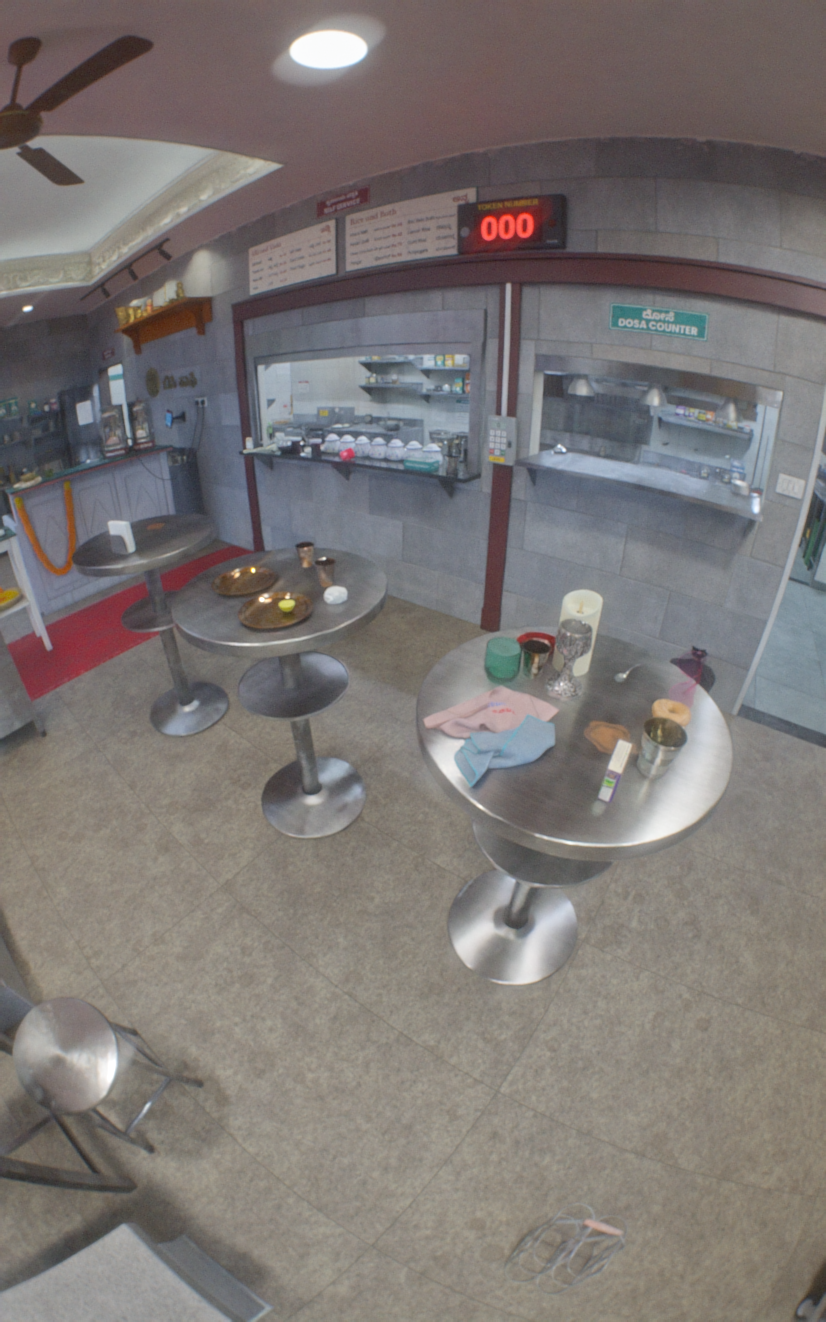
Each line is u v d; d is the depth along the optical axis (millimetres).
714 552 2164
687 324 1766
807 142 886
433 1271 499
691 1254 393
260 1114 904
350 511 3580
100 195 2289
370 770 2155
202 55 812
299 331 3087
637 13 546
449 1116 929
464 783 811
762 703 2477
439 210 2141
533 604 2971
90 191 2162
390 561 3548
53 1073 610
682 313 1754
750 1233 379
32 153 744
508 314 2224
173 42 686
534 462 2398
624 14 570
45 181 1745
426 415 6029
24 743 2158
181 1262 383
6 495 5036
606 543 2520
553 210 1787
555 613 2901
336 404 6820
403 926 1497
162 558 1772
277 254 2890
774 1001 1058
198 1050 1052
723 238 1457
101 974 1208
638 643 2636
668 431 4364
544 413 5088
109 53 440
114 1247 289
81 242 3137
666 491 2024
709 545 2170
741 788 1937
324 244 2648
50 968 1172
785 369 1580
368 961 1379
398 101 1348
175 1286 249
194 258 3401
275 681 1693
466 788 801
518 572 2943
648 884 1577
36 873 1502
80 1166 605
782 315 1472
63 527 3399
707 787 767
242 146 1648
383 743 2310
